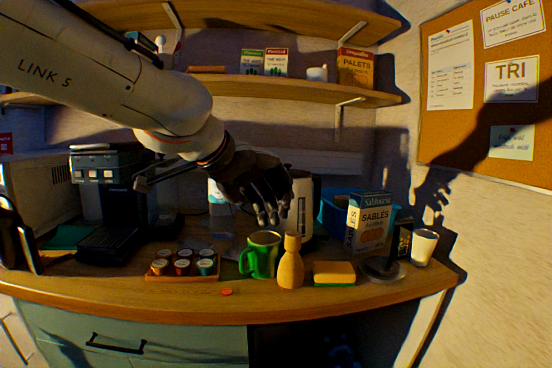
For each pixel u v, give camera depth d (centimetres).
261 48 85.3
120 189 56.7
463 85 50.3
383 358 72.0
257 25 78.9
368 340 84.8
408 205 78.6
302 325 90.2
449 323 52.7
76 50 10.4
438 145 62.6
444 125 59.5
